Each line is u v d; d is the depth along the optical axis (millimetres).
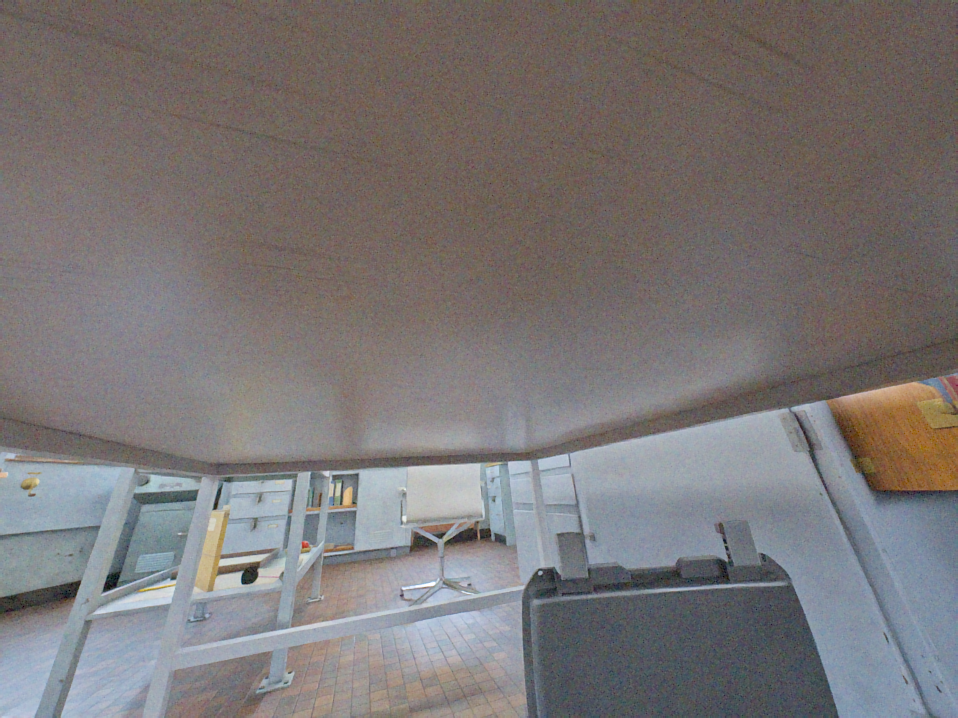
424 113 124
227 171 140
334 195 155
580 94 122
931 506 698
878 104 133
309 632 1007
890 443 637
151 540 2749
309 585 2415
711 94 125
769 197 175
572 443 1174
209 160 135
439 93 118
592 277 233
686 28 106
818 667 518
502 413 648
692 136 140
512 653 1220
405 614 1099
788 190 172
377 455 1177
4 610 2285
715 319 312
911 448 612
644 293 258
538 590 578
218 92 113
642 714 508
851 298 291
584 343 345
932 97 132
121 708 1059
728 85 123
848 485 641
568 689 520
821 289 272
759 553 592
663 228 192
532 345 340
